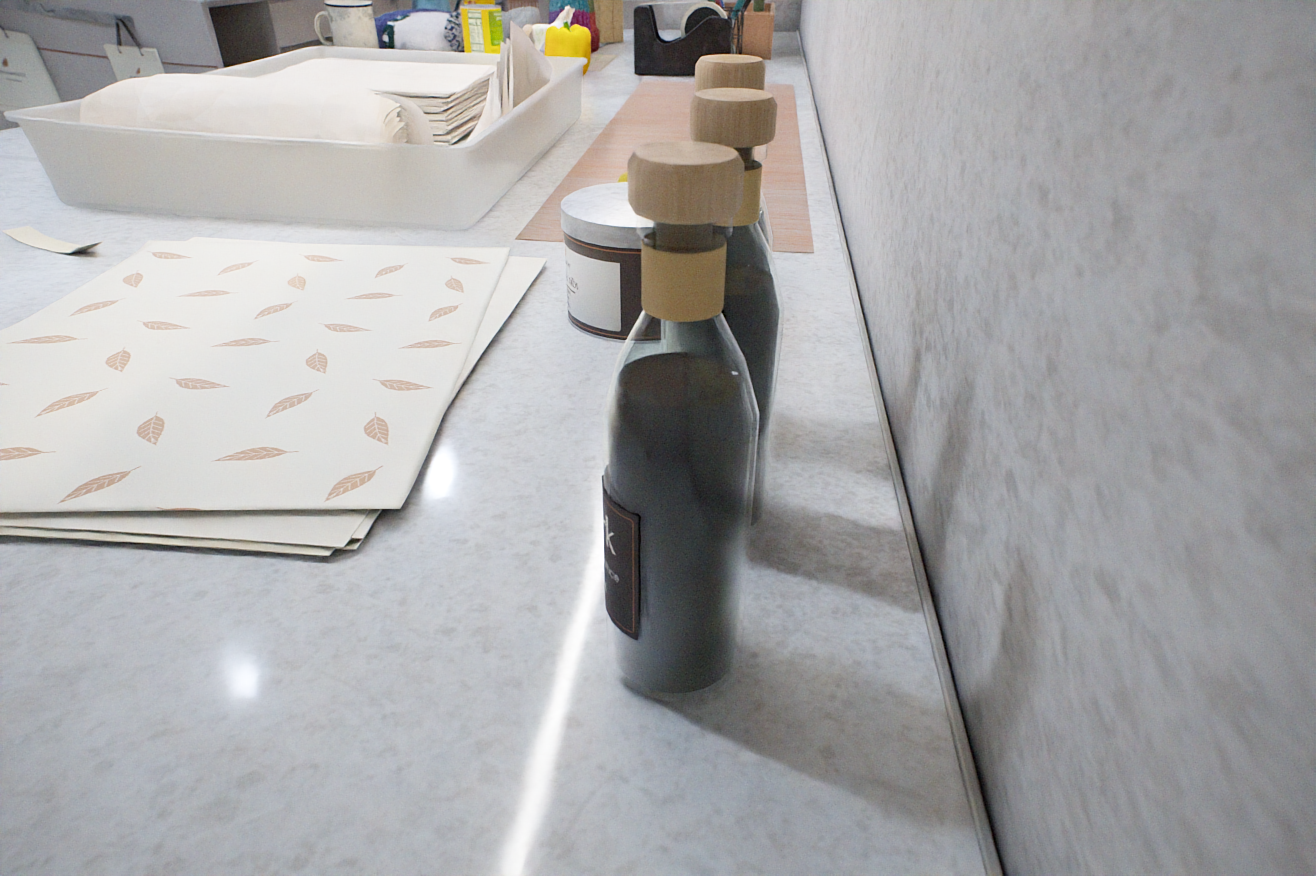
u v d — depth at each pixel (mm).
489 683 341
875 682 344
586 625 369
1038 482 266
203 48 3312
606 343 620
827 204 935
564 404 540
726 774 306
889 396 534
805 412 535
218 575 396
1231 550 164
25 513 426
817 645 361
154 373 554
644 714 329
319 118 842
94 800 299
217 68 3341
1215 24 187
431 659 352
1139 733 196
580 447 495
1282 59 164
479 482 463
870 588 393
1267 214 162
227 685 341
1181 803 178
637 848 282
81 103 859
